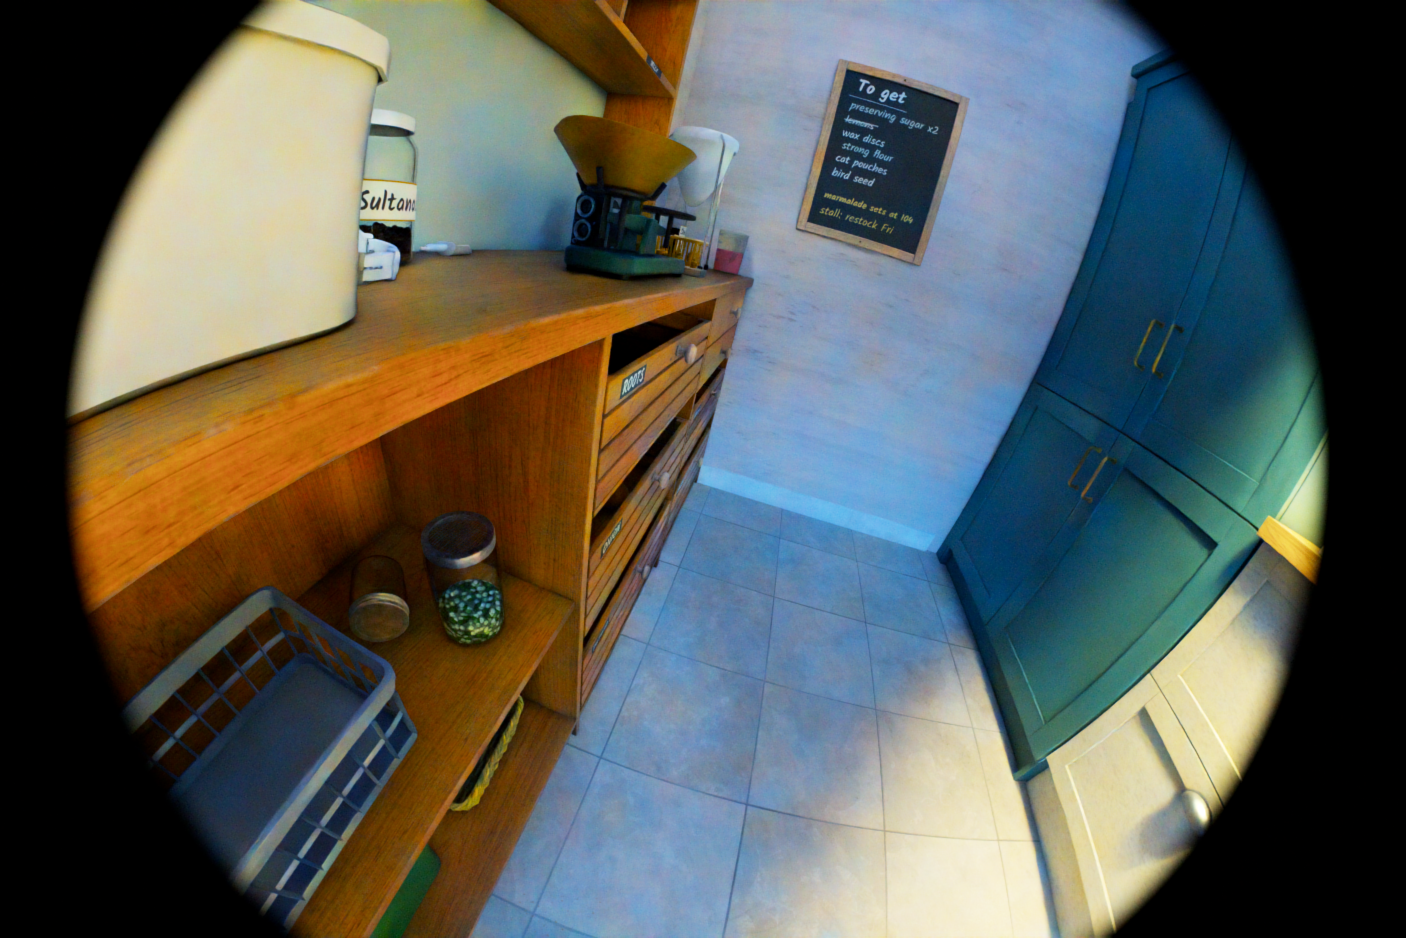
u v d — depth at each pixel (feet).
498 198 1.931
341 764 0.919
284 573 1.289
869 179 3.819
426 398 0.517
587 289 1.195
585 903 1.643
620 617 2.987
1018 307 3.988
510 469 1.566
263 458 0.298
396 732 1.083
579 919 1.556
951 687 3.500
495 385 1.409
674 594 4.022
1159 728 1.536
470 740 1.162
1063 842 1.873
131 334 0.208
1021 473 4.069
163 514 0.202
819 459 5.452
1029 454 4.000
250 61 0.200
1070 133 2.956
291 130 0.288
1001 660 3.394
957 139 3.354
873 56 3.208
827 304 4.572
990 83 2.998
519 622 1.649
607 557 2.083
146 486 0.185
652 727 2.766
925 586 4.892
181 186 0.204
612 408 1.507
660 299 1.436
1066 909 1.484
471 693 1.312
